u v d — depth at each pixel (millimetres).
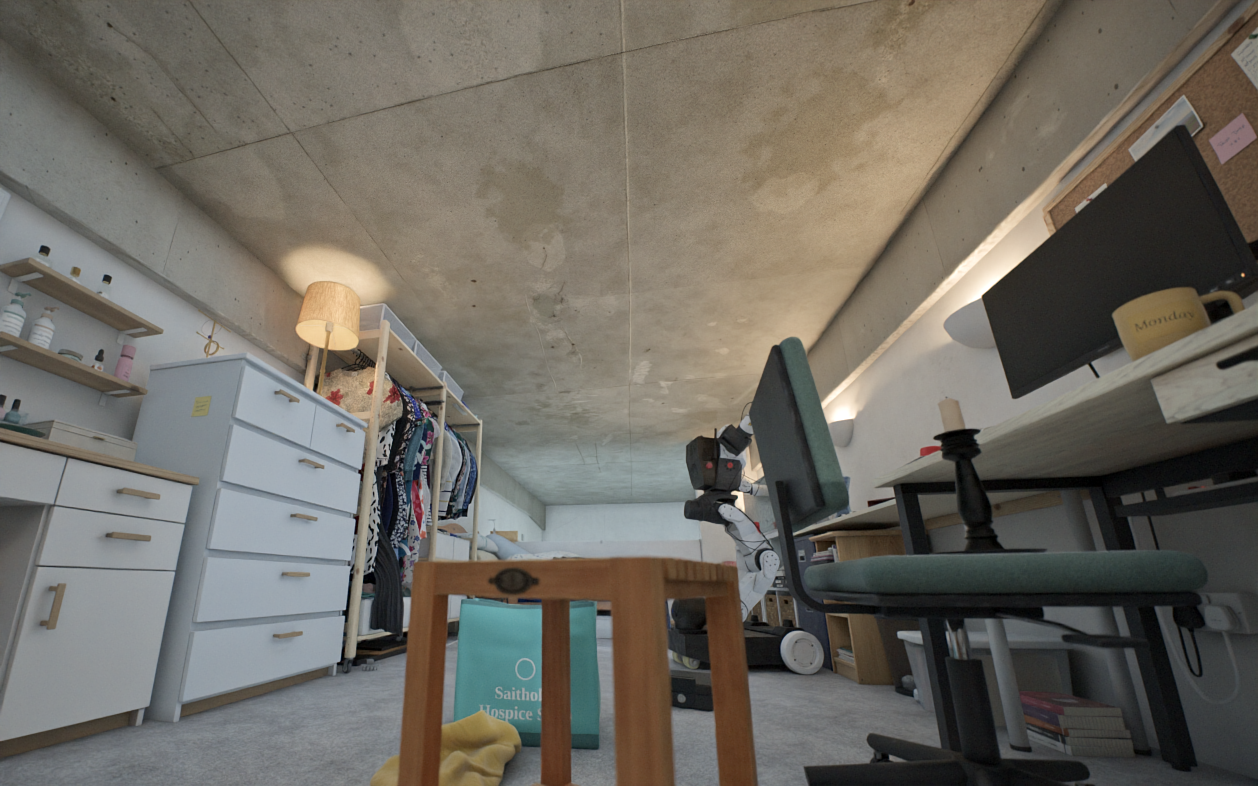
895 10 1251
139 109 1560
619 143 1691
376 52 1395
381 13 1293
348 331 2581
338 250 2269
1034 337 1090
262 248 2254
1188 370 544
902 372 2199
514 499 7256
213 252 2066
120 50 1374
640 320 2853
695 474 2824
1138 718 1091
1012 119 1410
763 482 3803
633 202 1959
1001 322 1190
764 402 1007
